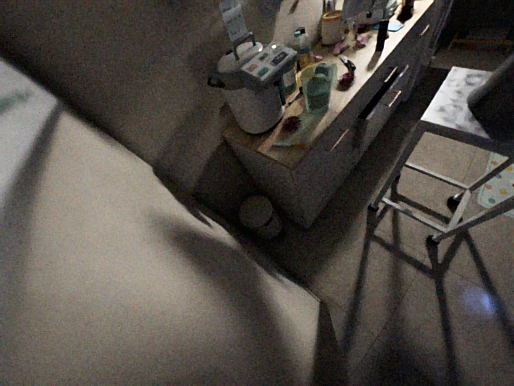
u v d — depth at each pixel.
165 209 0.340
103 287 0.097
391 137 1.435
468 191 0.880
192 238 0.315
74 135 0.274
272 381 0.132
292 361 0.184
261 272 0.522
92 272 0.099
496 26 1.490
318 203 1.088
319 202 1.094
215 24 0.591
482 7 1.556
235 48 0.477
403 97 1.484
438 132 0.527
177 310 0.130
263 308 0.271
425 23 0.932
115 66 0.465
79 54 0.398
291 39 0.861
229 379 0.106
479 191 1.013
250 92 0.560
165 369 0.083
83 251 0.107
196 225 0.424
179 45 0.551
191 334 0.118
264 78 0.462
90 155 0.261
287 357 0.185
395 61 0.849
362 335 0.907
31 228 0.088
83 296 0.083
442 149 1.230
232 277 0.293
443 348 0.757
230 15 0.607
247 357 0.139
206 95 0.710
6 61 0.248
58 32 0.352
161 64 0.545
